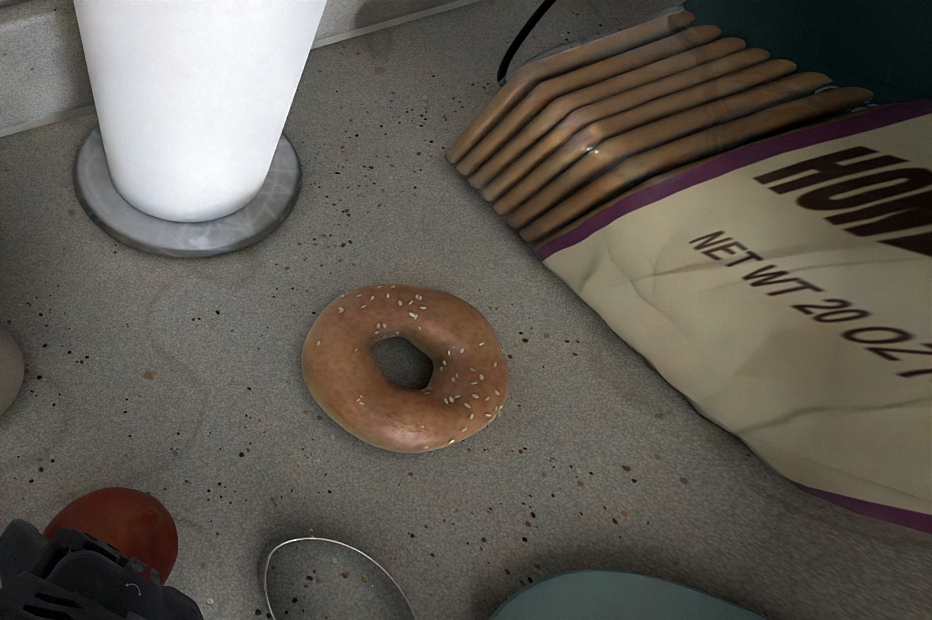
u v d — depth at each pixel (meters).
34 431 0.322
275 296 0.361
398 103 0.435
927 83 0.346
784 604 0.301
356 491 0.310
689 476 0.319
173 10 0.200
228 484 0.311
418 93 0.440
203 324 0.352
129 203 0.376
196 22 0.204
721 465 0.322
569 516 0.307
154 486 0.310
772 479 0.321
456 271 0.371
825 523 0.315
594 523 0.307
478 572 0.295
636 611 0.280
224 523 0.302
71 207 0.389
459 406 0.301
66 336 0.347
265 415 0.328
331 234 0.382
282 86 0.260
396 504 0.308
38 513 0.303
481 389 0.303
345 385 0.303
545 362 0.344
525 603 0.277
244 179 0.333
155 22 0.208
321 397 0.309
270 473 0.314
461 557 0.297
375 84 0.443
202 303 0.358
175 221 0.370
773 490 0.319
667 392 0.338
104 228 0.375
